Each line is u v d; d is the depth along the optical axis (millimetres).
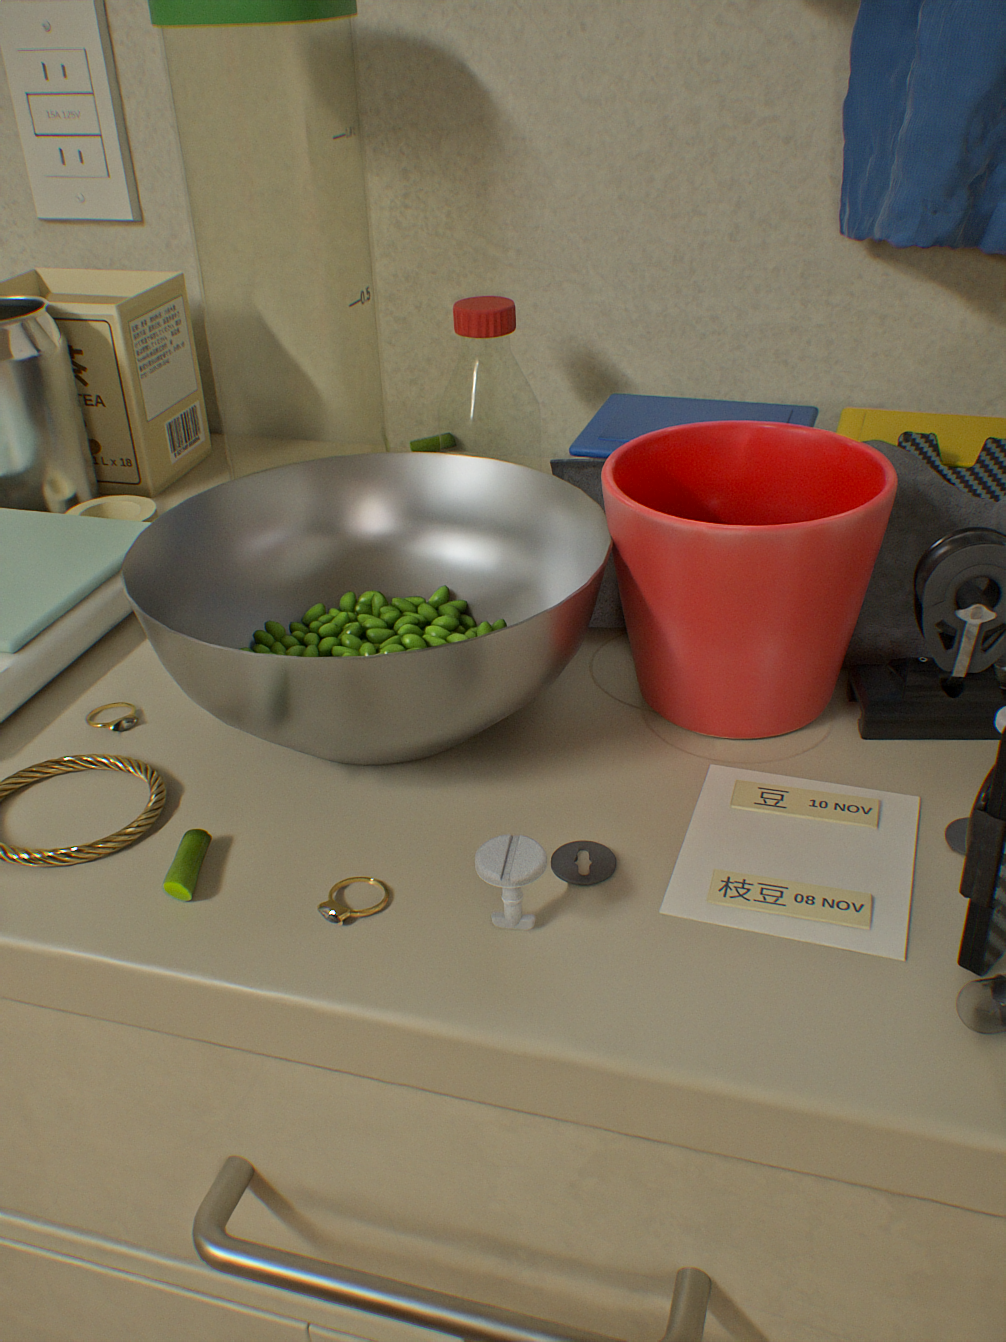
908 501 538
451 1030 359
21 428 643
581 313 709
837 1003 361
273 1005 374
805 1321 391
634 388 721
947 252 638
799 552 424
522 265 705
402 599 541
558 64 648
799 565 427
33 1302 529
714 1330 406
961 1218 349
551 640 429
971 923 360
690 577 436
